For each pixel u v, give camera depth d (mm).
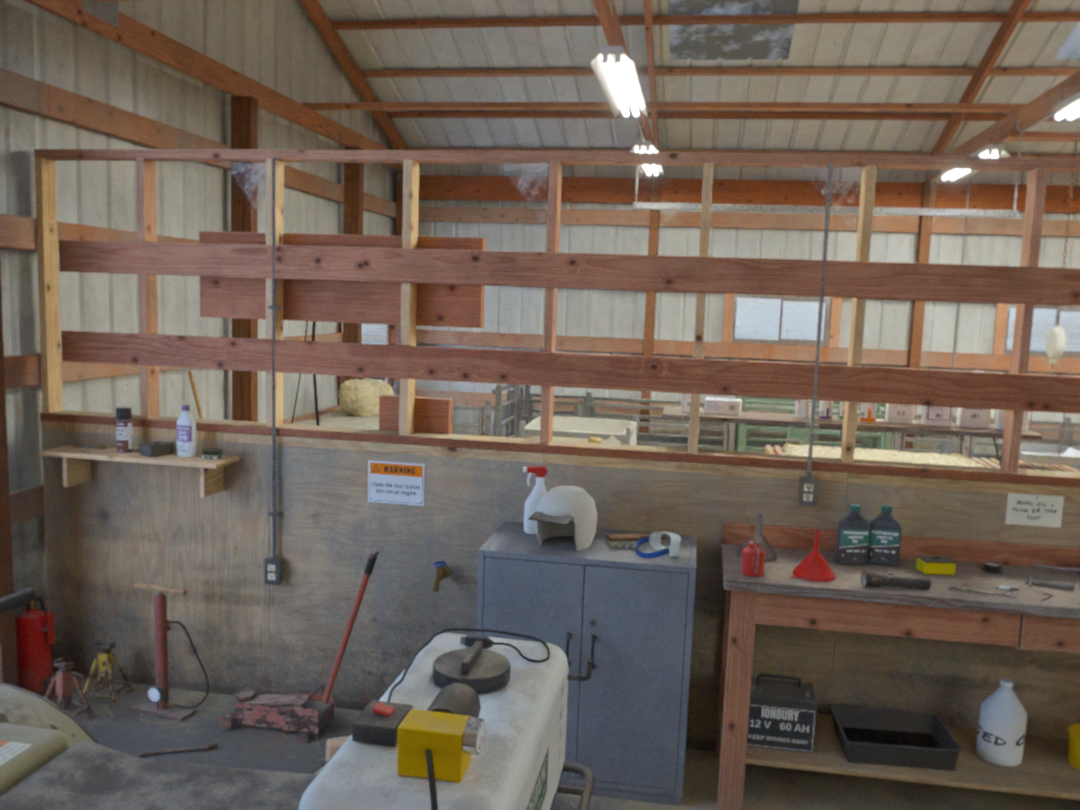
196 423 3913
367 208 7847
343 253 3690
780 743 3287
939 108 5746
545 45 6850
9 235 3804
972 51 6470
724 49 6732
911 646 3515
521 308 8838
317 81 6864
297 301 3882
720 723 3486
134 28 4447
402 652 3884
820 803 3334
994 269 3278
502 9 6487
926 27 6230
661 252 8547
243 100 5487
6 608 2119
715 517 3586
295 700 3745
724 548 3506
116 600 4095
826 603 3094
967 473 3396
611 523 3661
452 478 3753
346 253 3688
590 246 8650
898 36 6357
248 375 5693
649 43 6417
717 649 3648
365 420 6646
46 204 3958
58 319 4077
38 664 3912
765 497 3543
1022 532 3395
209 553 3986
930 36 6323
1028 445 6172
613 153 3497
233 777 1793
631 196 8414
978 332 8136
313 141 6847
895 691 3546
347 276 3699
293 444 3856
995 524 3408
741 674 3174
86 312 4414
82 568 4106
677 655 3212
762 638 3611
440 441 3734
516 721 1528
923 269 3320
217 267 3791
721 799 3241
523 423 6033
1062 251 7937
